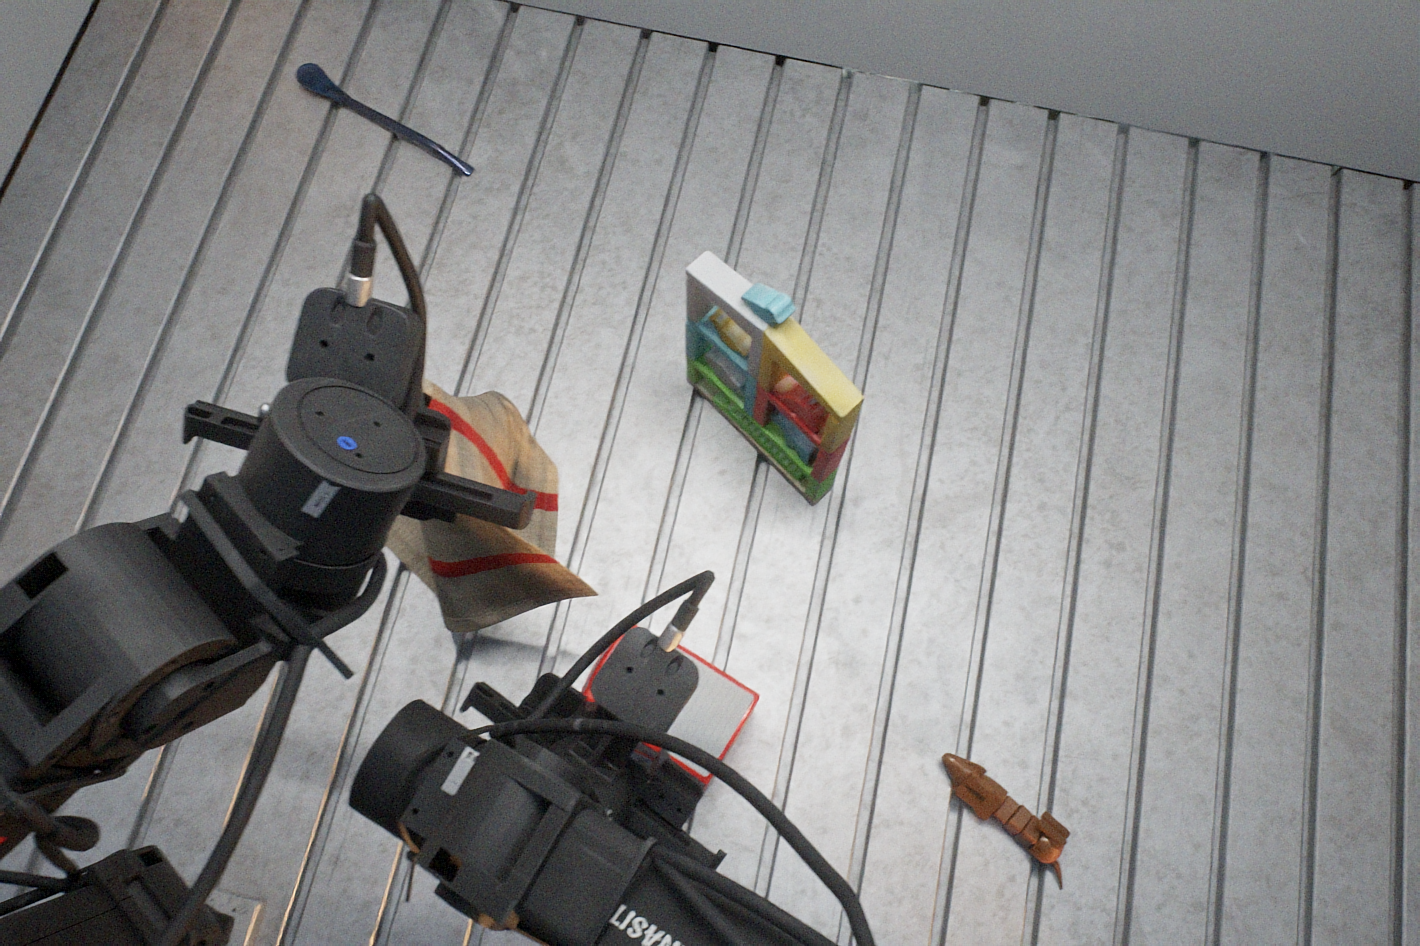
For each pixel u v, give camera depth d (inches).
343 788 33.92
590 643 35.46
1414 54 36.48
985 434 37.96
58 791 17.01
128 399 37.97
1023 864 33.46
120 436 37.75
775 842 34.02
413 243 40.08
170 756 34.61
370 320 20.78
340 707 34.70
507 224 40.38
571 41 43.56
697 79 42.56
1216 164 41.61
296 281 39.52
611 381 38.42
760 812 19.70
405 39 42.98
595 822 20.37
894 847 33.57
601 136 41.66
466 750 23.64
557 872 20.10
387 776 23.80
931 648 35.55
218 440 23.55
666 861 18.97
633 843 19.94
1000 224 40.65
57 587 17.11
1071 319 39.43
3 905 26.47
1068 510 37.12
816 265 40.00
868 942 17.27
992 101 42.40
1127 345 39.13
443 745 23.80
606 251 40.07
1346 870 33.53
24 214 40.26
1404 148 40.16
